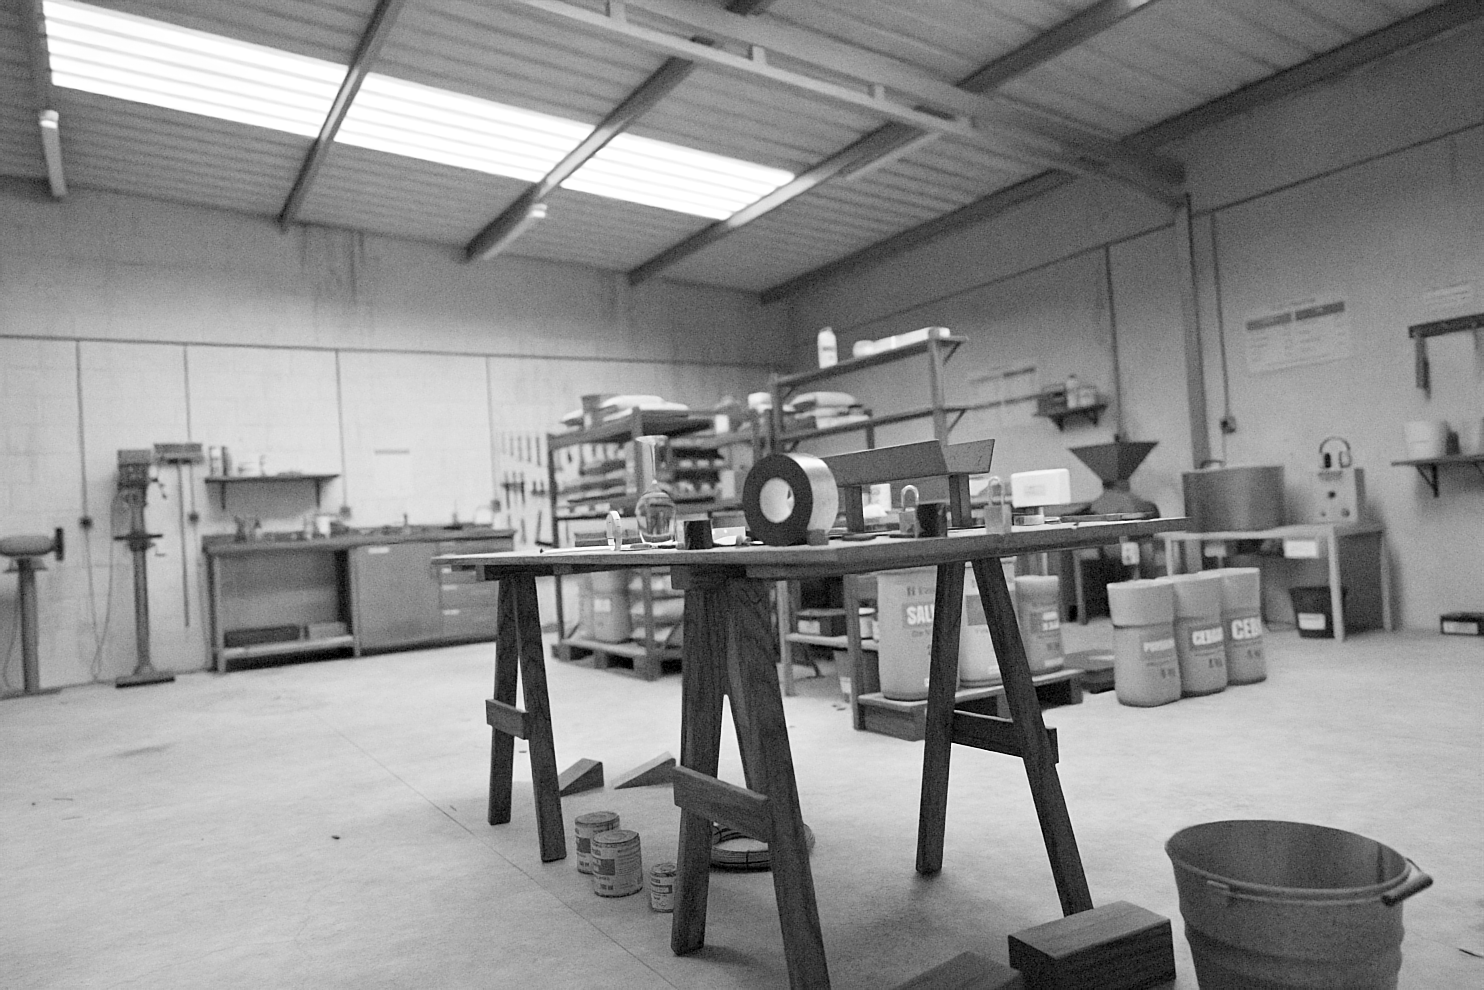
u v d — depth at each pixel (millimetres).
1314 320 5833
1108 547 6451
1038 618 3925
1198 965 1423
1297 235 5903
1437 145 5267
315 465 7765
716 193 7363
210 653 7302
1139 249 6807
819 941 1559
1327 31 5170
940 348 4595
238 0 4755
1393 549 5526
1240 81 5763
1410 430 5210
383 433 8055
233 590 7407
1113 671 4186
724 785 1666
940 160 6798
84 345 6997
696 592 3019
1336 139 5696
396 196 7326
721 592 1768
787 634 4572
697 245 8260
